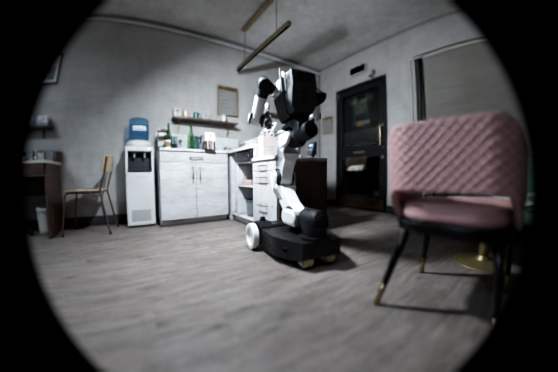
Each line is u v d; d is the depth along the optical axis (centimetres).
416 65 291.5
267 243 159.3
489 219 66.3
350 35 316.7
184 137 304.5
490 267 119.0
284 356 67.3
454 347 63.2
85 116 237.5
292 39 332.0
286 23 218.8
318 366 62.7
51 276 108.8
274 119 386.5
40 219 194.7
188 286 113.9
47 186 180.9
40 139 209.8
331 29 304.1
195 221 273.1
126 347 66.4
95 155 246.6
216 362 64.1
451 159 71.4
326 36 322.1
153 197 256.0
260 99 159.0
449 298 94.7
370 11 259.9
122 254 157.2
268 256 159.1
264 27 301.1
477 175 65.7
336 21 285.3
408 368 58.4
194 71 307.2
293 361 65.1
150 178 253.3
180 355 65.9
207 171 272.5
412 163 82.5
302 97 150.8
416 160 81.1
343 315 88.9
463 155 68.4
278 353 68.7
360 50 358.1
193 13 263.3
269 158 202.3
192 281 119.7
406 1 232.6
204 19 277.3
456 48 242.4
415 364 59.5
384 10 255.2
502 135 58.9
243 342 73.8
